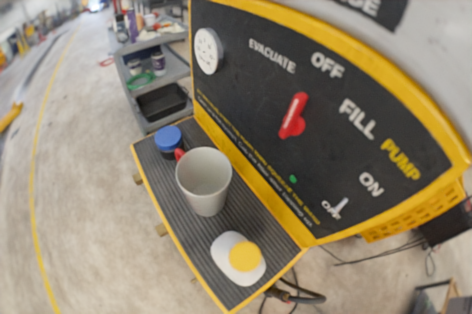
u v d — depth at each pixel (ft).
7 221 1.934
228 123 1.480
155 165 1.686
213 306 2.704
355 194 0.722
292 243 1.402
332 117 0.671
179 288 2.830
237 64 1.015
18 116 4.557
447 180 0.315
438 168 0.344
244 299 1.092
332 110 0.656
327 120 0.699
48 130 4.468
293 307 2.785
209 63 1.177
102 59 7.782
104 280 2.515
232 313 1.031
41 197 3.060
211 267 1.221
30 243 2.109
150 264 3.011
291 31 0.620
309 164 0.911
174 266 3.087
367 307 2.608
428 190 0.397
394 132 0.468
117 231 3.261
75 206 3.305
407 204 0.494
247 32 0.814
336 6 0.398
